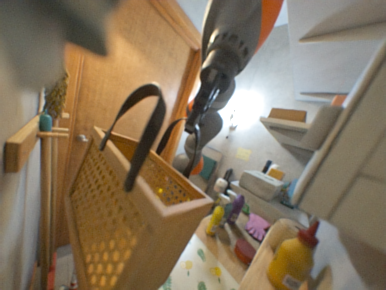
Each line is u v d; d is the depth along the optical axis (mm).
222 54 237
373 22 372
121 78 907
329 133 151
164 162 284
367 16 364
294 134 481
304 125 414
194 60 1218
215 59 238
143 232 123
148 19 883
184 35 1045
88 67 776
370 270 148
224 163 1323
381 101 118
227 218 766
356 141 126
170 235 144
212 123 614
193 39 1076
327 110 157
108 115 940
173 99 1254
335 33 428
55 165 647
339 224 129
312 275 262
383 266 136
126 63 894
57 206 846
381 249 111
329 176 136
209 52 267
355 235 122
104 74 838
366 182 120
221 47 246
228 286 459
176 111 1332
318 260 271
